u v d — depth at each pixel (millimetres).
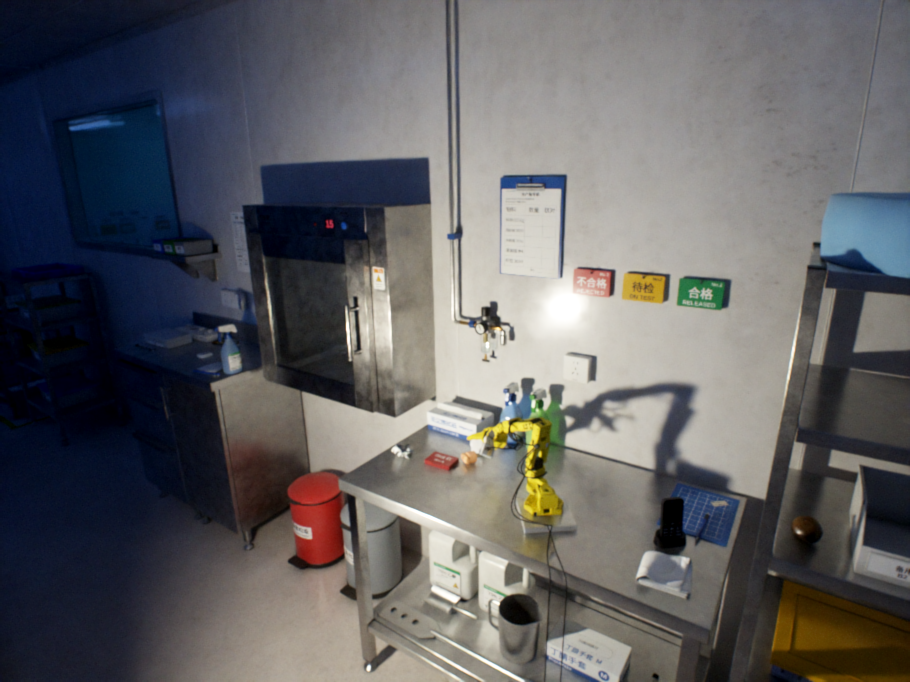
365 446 2509
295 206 1988
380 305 1869
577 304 1724
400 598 1966
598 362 1734
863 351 1317
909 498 1151
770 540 1077
